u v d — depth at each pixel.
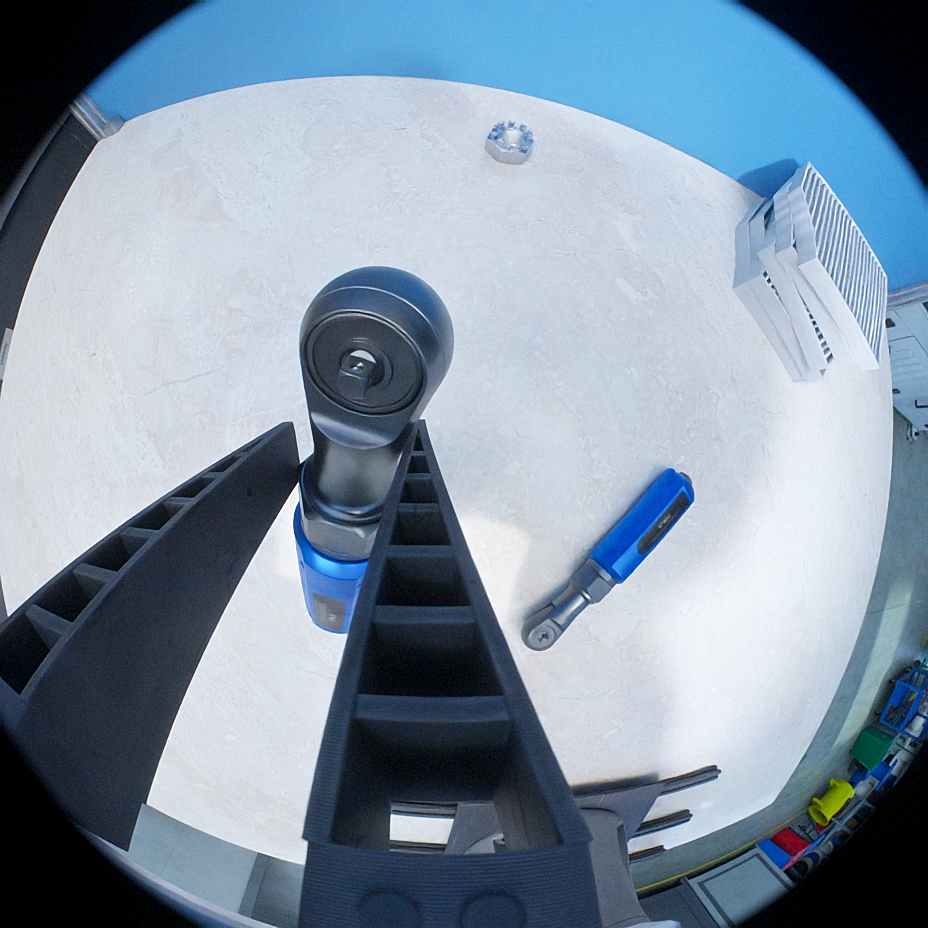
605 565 0.327
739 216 0.384
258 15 0.175
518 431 0.355
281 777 0.335
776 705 0.412
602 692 0.372
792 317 0.325
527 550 0.358
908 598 1.624
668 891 1.319
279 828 0.333
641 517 0.333
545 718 0.365
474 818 0.334
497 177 0.348
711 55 0.187
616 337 0.364
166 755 0.315
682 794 0.398
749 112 0.245
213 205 0.314
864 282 0.258
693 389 0.375
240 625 0.330
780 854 1.264
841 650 0.432
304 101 0.319
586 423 0.362
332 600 0.160
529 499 0.357
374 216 0.336
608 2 0.165
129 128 0.281
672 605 0.378
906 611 1.632
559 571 0.362
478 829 0.335
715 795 0.408
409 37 0.258
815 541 0.406
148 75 0.200
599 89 0.309
